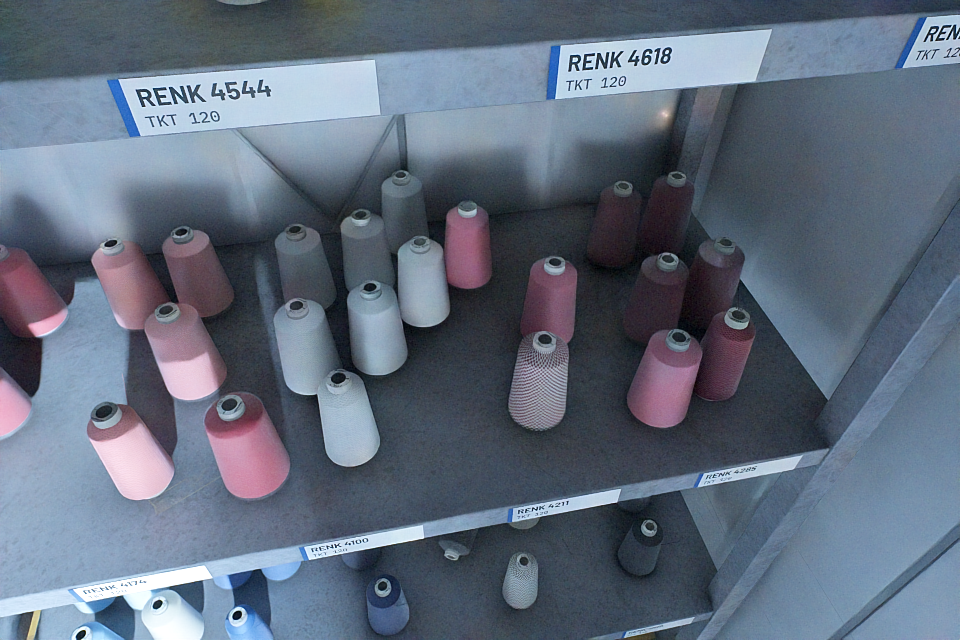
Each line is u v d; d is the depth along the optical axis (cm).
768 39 31.6
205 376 65.9
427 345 74.1
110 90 27.2
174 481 61.7
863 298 69.5
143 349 73.2
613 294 80.4
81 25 30.2
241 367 71.6
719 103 88.1
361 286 64.5
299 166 82.1
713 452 64.5
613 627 93.9
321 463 63.2
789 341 83.1
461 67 29.6
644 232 83.4
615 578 98.9
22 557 56.4
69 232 82.1
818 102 72.1
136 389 69.3
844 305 72.4
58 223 80.9
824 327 76.2
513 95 31.0
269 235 88.4
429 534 60.7
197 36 29.5
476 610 95.4
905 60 34.1
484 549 101.9
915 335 52.8
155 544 57.3
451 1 32.8
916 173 60.7
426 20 31.1
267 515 59.3
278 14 31.4
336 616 94.6
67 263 83.3
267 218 86.5
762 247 86.1
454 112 81.1
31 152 74.1
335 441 59.2
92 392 68.9
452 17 31.4
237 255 84.8
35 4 31.9
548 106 83.2
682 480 63.4
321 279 73.7
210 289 73.3
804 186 76.3
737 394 69.7
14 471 62.2
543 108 83.2
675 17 31.6
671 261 69.1
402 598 88.8
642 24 31.0
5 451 63.8
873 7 32.8
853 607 77.9
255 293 79.8
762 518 79.1
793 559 88.8
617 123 87.0
